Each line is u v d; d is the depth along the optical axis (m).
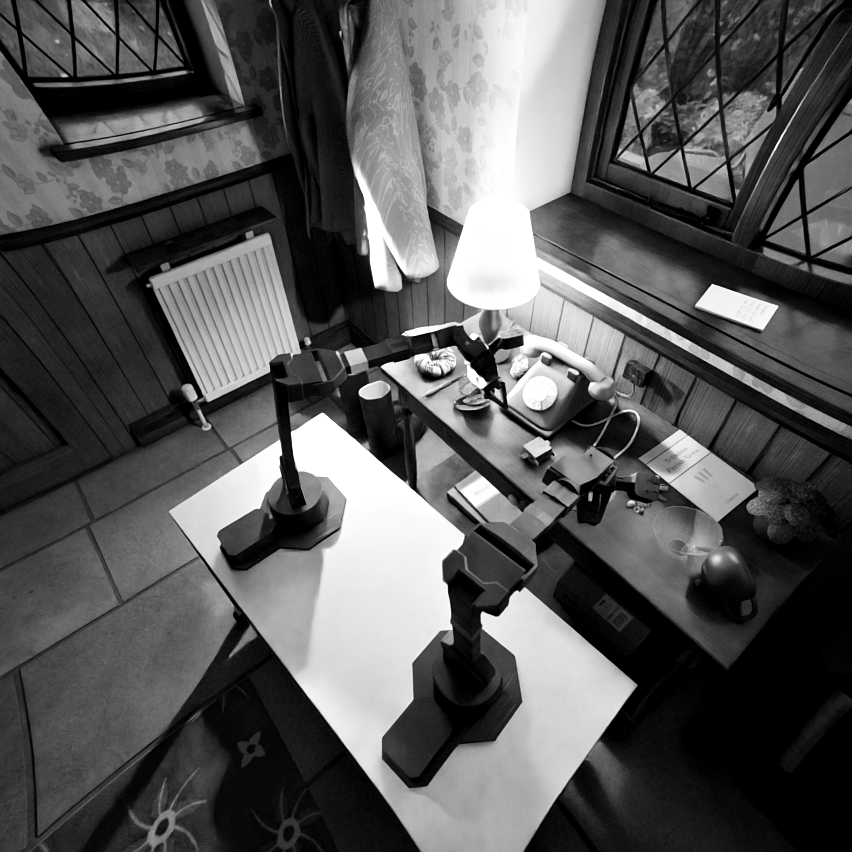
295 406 2.441
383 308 2.289
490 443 1.291
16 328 1.764
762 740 1.455
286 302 2.256
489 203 1.270
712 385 1.186
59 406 1.993
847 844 1.339
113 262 1.822
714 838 1.407
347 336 2.685
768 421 1.135
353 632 1.112
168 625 1.784
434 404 1.383
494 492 1.804
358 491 1.345
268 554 1.230
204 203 1.900
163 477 2.193
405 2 1.368
